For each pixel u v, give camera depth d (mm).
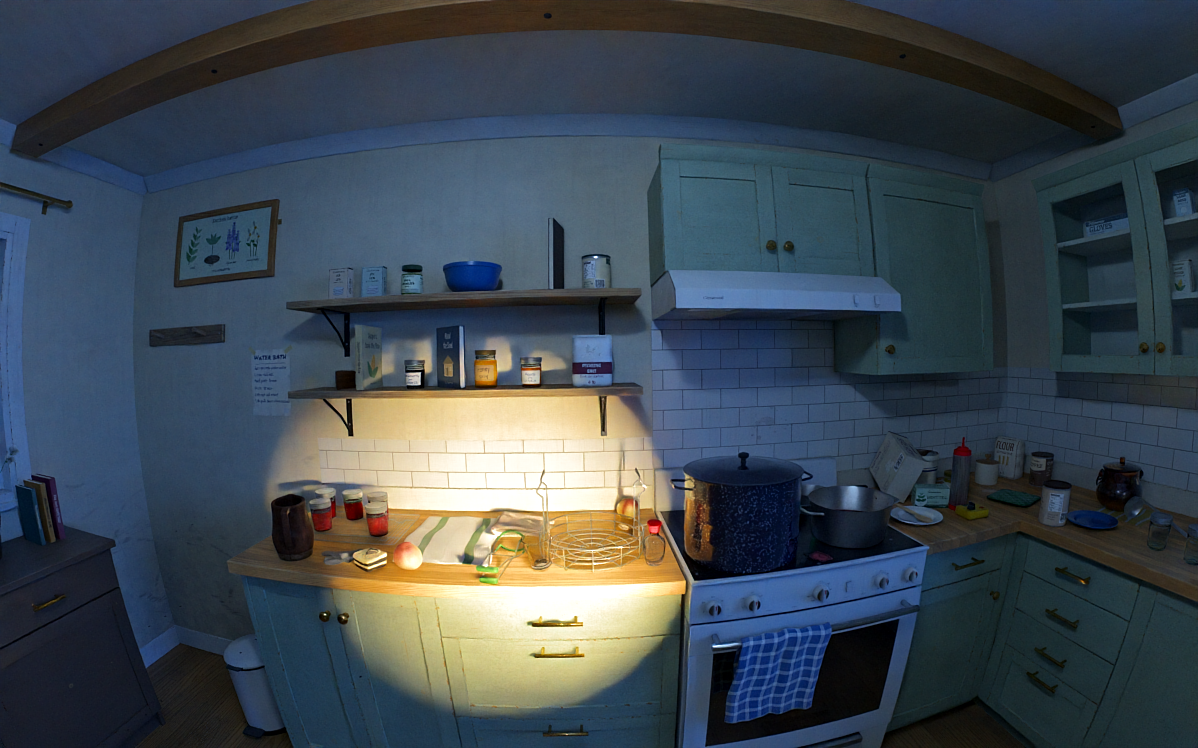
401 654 1126
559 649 1143
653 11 934
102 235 1348
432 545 1330
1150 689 574
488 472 1694
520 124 1634
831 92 1388
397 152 1651
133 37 710
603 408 1600
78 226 1202
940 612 1221
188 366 1612
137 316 1585
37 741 504
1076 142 1249
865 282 1355
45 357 1076
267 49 875
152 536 1606
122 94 817
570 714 1149
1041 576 1085
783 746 1122
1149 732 521
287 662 1105
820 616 1114
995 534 1176
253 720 1211
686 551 1252
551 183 1690
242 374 1631
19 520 874
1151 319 876
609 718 1156
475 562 1224
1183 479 868
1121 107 969
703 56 1249
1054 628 981
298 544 1123
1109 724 658
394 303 1445
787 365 1747
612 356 1716
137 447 1588
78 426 1240
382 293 1524
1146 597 677
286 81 1159
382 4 852
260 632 1091
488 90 1422
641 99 1529
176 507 1617
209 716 1210
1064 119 1066
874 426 1778
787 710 1053
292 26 838
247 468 1640
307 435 1655
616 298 1530
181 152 1410
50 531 906
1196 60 574
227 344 1624
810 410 1757
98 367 1370
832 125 1633
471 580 1118
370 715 1115
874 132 1644
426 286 1672
